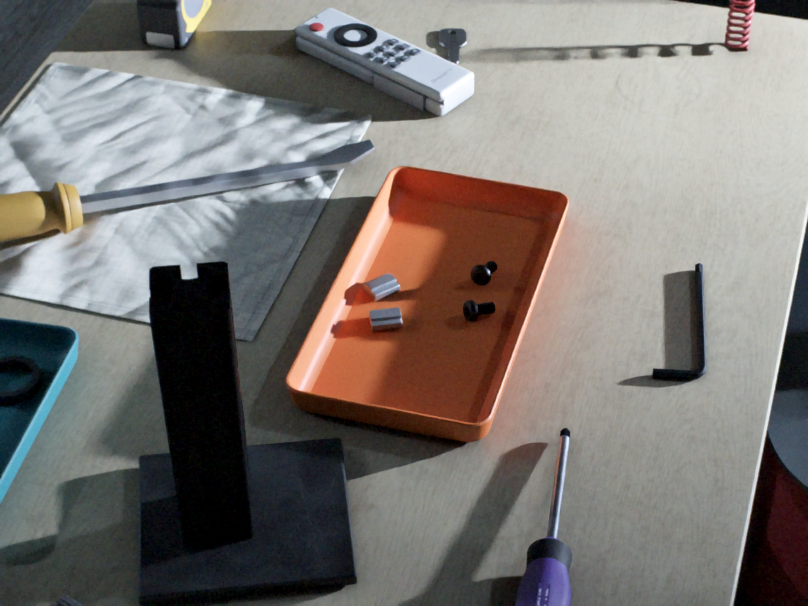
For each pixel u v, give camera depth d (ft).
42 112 4.255
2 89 8.616
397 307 3.693
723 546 3.246
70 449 3.404
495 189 3.971
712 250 3.905
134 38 4.519
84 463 3.376
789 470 5.394
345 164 4.067
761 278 3.834
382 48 4.364
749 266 3.865
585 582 3.175
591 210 4.007
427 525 3.272
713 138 4.230
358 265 3.801
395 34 4.556
